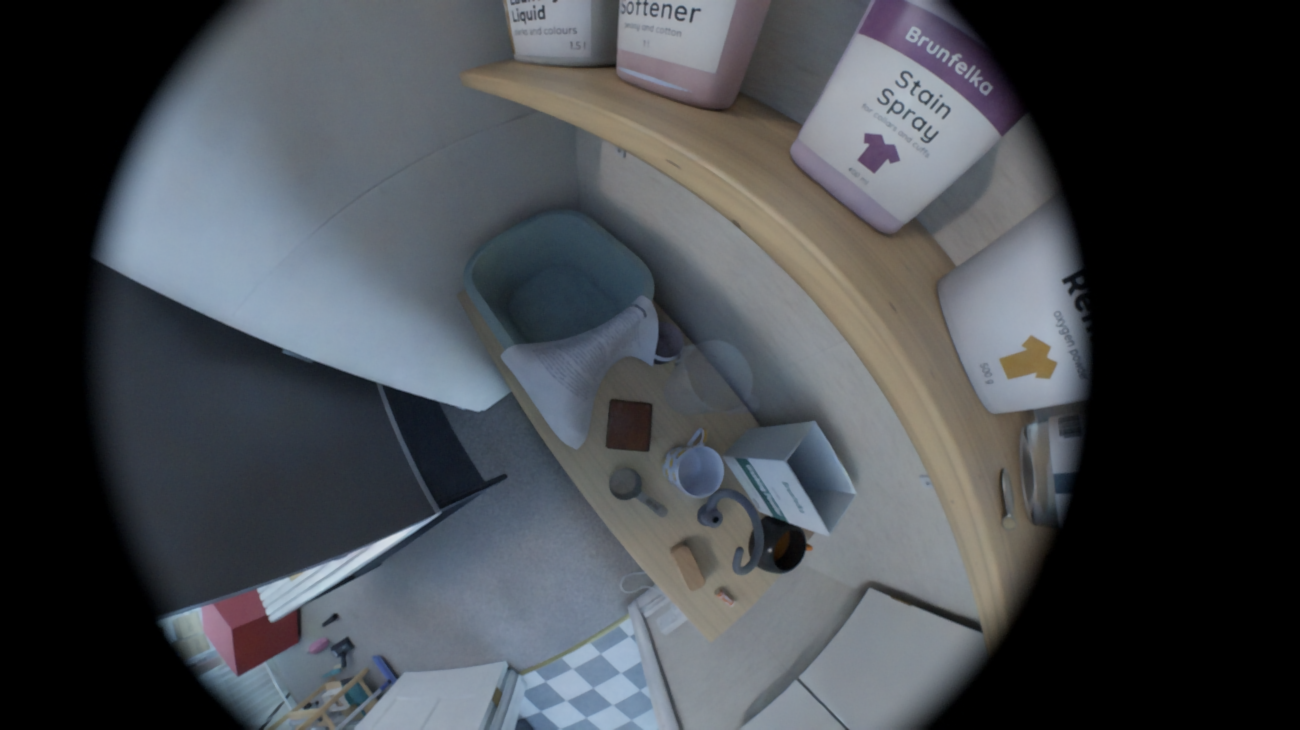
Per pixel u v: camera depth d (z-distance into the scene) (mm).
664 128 99
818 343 255
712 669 408
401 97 187
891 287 66
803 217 77
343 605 820
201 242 108
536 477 1199
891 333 58
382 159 235
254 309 219
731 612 297
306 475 265
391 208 301
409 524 419
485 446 1252
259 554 124
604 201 478
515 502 1151
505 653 823
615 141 120
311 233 232
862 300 63
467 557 1032
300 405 329
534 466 1219
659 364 449
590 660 818
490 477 1194
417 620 859
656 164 110
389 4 90
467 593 954
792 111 131
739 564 209
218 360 182
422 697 519
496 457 1232
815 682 170
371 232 305
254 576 102
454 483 978
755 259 278
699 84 99
